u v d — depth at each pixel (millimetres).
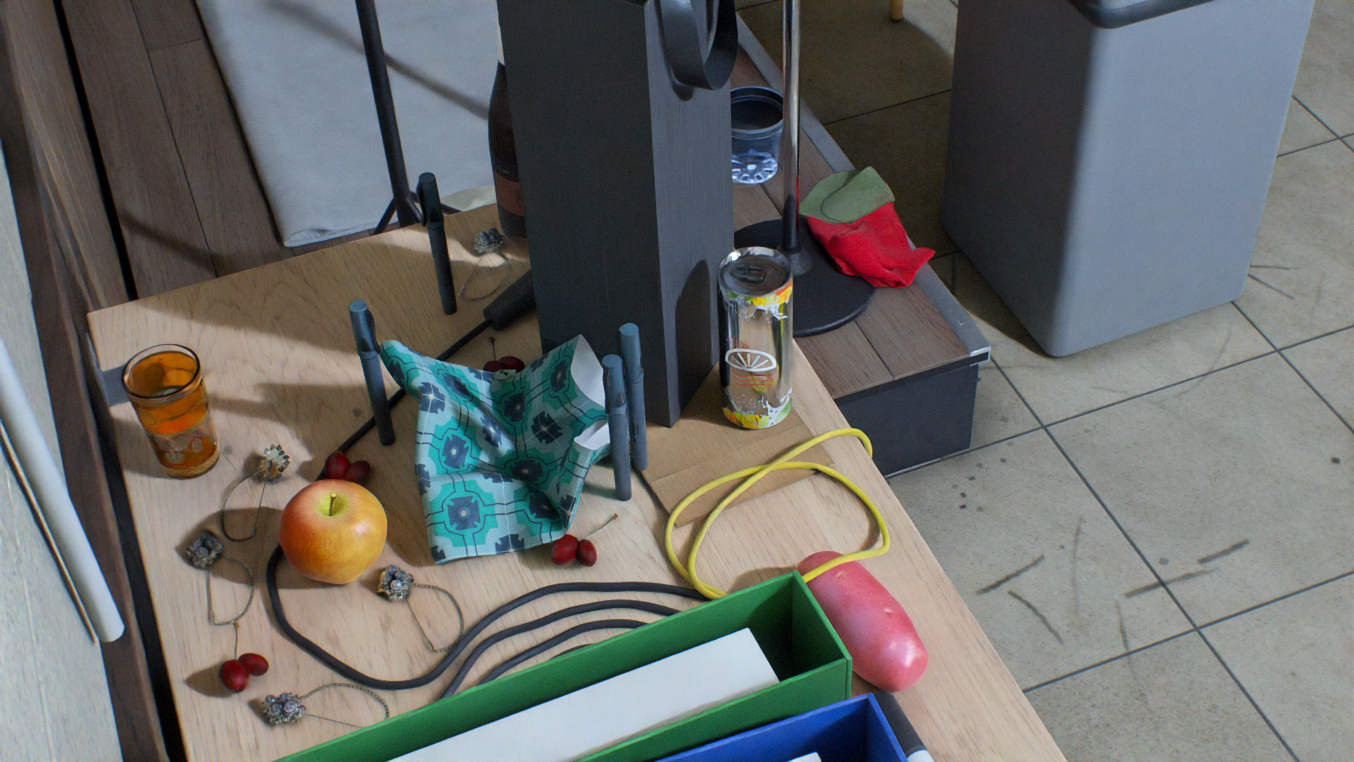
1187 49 2340
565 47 1098
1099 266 2565
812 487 1261
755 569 1211
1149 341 2712
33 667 788
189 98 2930
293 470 1295
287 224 2648
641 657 795
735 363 1251
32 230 1346
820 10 3391
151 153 2827
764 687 772
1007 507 2489
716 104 1193
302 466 1298
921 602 1185
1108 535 2445
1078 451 2558
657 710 766
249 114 2851
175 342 1398
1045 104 2451
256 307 1424
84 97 3136
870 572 1205
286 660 1173
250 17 3075
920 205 2966
